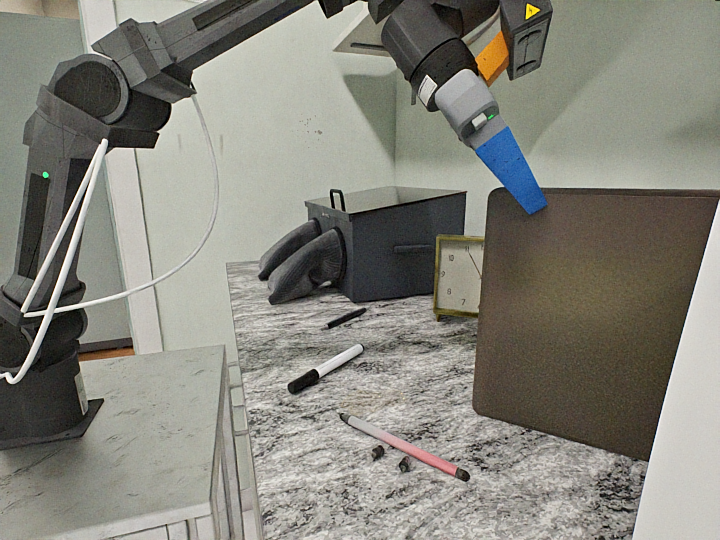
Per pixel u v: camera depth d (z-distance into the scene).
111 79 0.332
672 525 0.123
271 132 1.084
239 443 1.272
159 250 1.053
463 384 0.464
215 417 0.477
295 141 1.112
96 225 2.369
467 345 0.569
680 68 0.472
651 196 0.294
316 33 1.064
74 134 0.348
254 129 1.066
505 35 0.302
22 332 0.395
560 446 0.358
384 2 0.332
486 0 0.329
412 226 0.751
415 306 0.736
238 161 1.071
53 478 0.382
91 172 0.344
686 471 0.118
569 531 0.273
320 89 1.103
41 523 0.332
